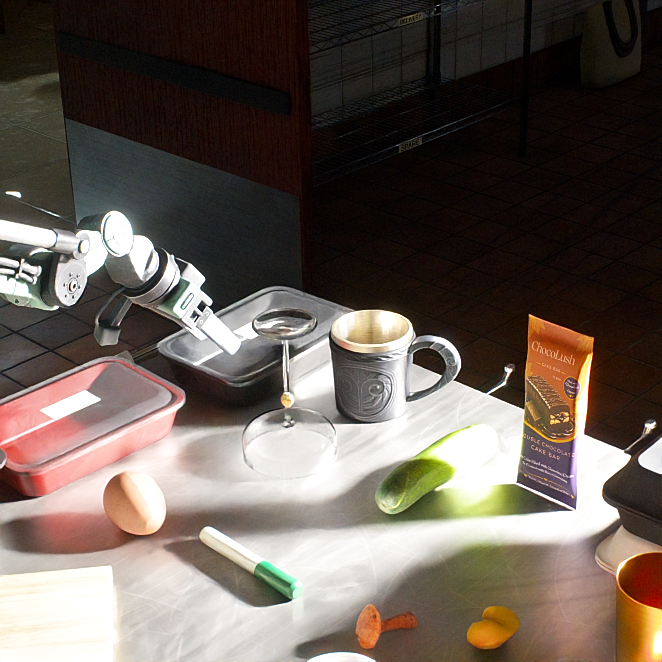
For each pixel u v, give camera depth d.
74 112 3.943
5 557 1.373
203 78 3.478
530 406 1.408
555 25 5.469
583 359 1.344
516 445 1.536
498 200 4.460
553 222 4.289
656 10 5.982
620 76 5.520
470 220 4.318
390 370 1.552
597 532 1.387
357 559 1.357
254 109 3.399
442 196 4.501
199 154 3.612
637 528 1.242
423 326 3.683
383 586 1.319
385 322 1.615
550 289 3.866
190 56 3.498
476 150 4.880
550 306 3.772
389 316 1.609
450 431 1.566
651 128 5.049
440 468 1.443
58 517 1.433
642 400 3.312
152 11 3.540
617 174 4.643
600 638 1.243
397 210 4.404
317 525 1.410
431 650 1.235
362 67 4.708
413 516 1.420
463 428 1.484
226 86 3.428
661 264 3.997
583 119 5.154
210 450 1.542
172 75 3.560
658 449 1.251
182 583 1.330
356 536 1.391
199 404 1.633
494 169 4.709
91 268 1.237
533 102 5.345
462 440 1.465
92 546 1.386
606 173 4.653
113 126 3.835
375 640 1.226
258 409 1.619
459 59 5.085
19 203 4.536
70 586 1.298
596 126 5.081
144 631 1.267
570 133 5.018
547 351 1.368
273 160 3.417
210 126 3.540
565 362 1.356
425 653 1.232
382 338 1.623
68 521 1.426
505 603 1.291
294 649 1.241
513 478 1.478
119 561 1.363
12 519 1.431
